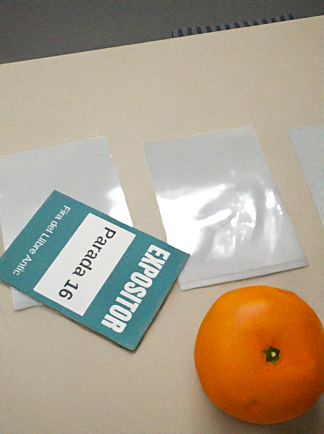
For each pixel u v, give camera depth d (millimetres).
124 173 388
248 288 295
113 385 311
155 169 390
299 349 276
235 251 357
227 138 406
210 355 281
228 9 1864
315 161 396
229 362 274
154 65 444
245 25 1807
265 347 276
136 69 441
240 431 299
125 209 372
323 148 402
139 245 355
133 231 360
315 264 353
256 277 347
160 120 414
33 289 338
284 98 427
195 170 390
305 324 282
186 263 352
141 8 1860
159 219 369
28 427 299
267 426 301
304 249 358
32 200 375
